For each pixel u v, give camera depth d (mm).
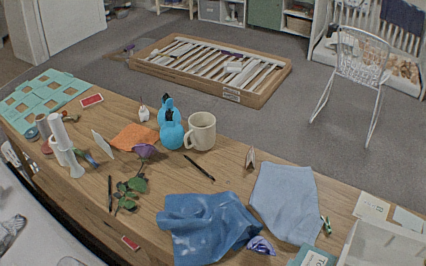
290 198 720
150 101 2418
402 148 1908
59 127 693
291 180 768
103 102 1107
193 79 2509
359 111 2277
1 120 1050
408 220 644
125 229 731
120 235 1199
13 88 2751
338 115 2234
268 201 712
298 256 582
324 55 2856
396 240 566
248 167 839
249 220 661
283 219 684
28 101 1139
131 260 1106
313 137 2035
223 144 916
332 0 3181
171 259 665
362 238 627
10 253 731
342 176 1739
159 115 919
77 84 1224
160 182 800
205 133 843
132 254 1129
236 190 775
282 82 2627
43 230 827
